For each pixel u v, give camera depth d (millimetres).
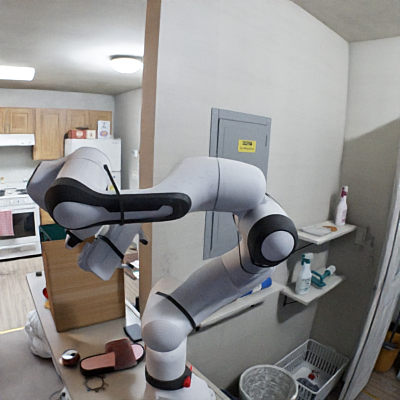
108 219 495
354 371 1555
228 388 1586
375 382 1820
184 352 724
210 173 542
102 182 525
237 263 642
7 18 1446
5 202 3484
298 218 1624
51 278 1002
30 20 1515
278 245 539
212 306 650
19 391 1624
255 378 1609
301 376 1965
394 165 1559
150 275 1084
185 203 515
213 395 803
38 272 1499
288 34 1281
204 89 1049
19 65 2538
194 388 739
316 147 1605
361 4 1154
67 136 4424
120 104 4595
